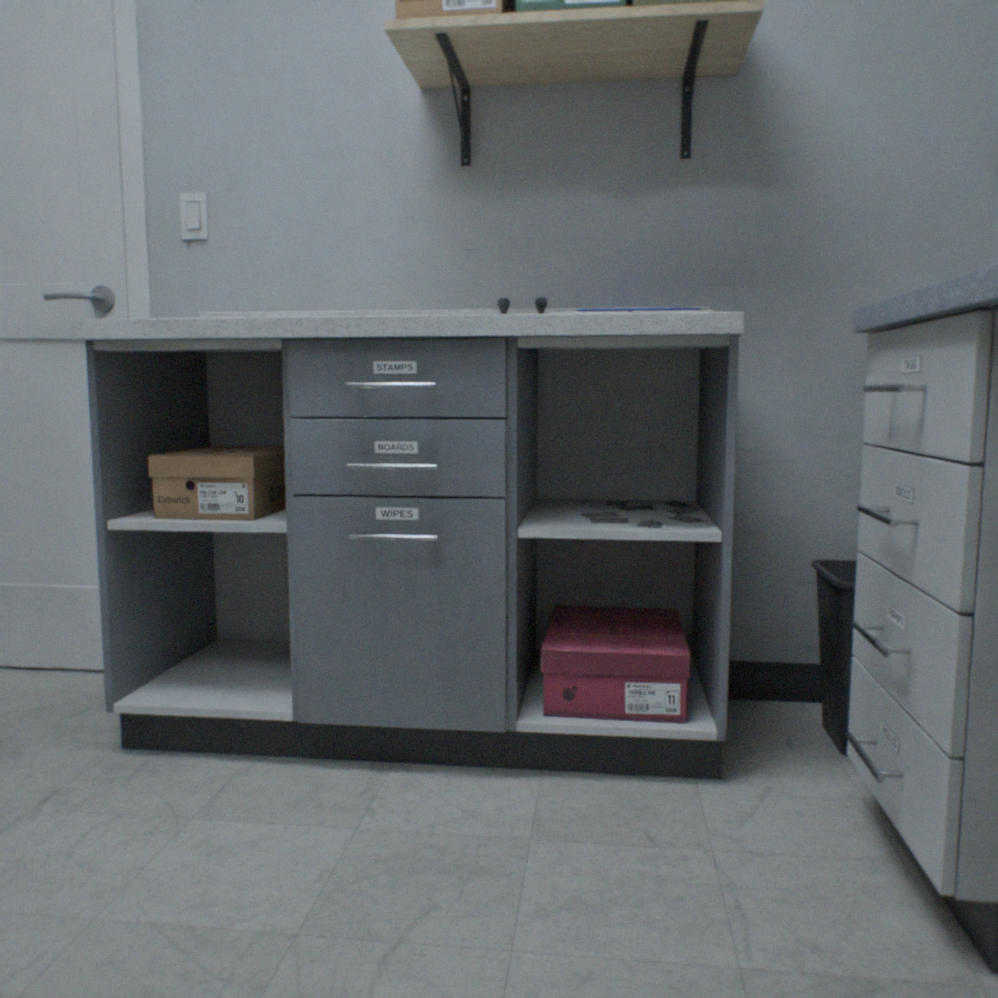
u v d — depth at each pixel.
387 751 1.814
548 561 2.177
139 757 1.842
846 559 2.116
